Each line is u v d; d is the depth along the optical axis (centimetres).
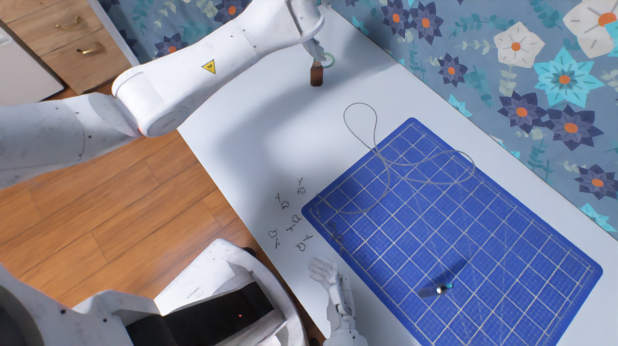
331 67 102.3
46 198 158.0
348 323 57.2
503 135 86.6
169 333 63.8
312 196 81.7
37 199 157.7
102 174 164.4
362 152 87.9
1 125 36.0
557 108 70.6
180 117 53.4
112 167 166.3
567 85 66.2
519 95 76.1
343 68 102.1
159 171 165.6
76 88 176.8
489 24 72.1
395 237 76.8
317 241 76.4
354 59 104.0
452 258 74.7
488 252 75.4
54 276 141.2
